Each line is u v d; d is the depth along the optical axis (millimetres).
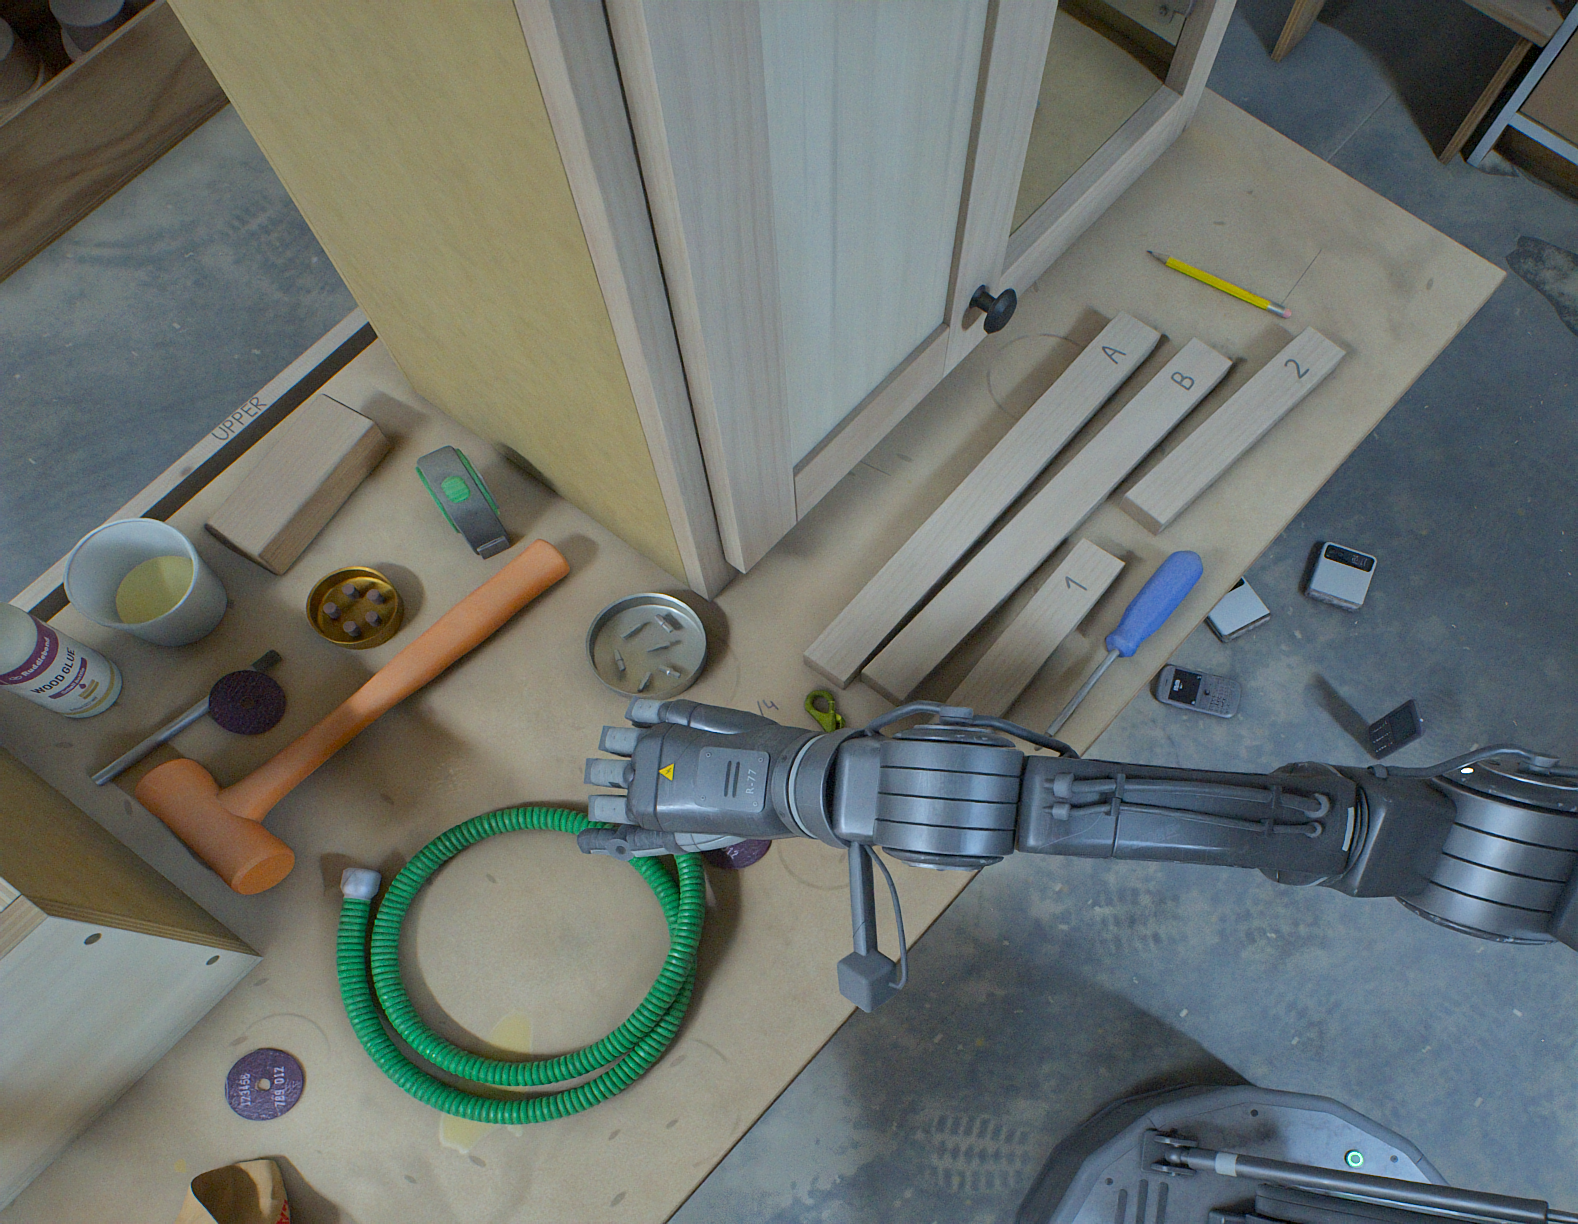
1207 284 845
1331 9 1799
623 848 596
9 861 553
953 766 459
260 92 541
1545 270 1702
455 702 760
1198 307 841
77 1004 592
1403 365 834
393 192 537
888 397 724
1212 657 1553
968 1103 1414
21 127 1527
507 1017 715
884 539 793
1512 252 1708
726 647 773
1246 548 798
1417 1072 1434
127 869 685
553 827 730
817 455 701
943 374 774
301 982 717
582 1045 712
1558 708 1548
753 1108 706
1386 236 858
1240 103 1757
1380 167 1737
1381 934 1473
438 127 454
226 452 933
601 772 590
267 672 762
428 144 472
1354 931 1473
